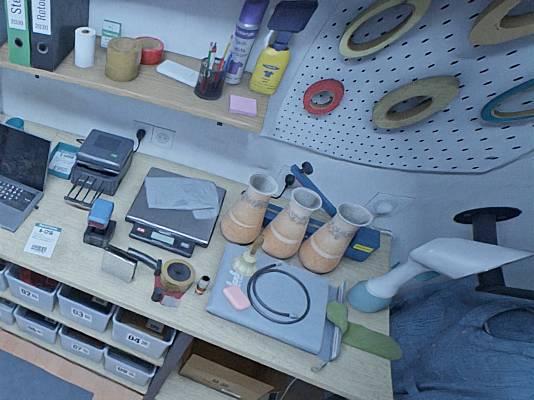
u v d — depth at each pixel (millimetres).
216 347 2006
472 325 1305
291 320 1215
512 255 1014
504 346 1233
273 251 1357
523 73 1093
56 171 1657
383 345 1183
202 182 1570
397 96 1107
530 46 1066
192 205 1483
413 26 1059
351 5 1056
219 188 1550
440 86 1081
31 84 1748
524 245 1375
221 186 1602
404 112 1152
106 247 1443
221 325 1267
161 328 1622
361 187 1375
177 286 1305
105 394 2010
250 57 1245
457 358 1297
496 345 1243
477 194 1293
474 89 1116
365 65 1120
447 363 1311
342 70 1141
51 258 1448
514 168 1236
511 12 1038
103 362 2000
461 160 1219
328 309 1227
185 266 1338
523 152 1190
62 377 2070
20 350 2165
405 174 1296
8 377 2080
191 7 1220
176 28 1293
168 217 1482
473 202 1311
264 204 1280
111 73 1256
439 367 1334
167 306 1316
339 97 1156
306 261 1329
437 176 1279
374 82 1138
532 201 1287
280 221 1297
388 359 1171
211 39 1264
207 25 1237
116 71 1239
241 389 1773
